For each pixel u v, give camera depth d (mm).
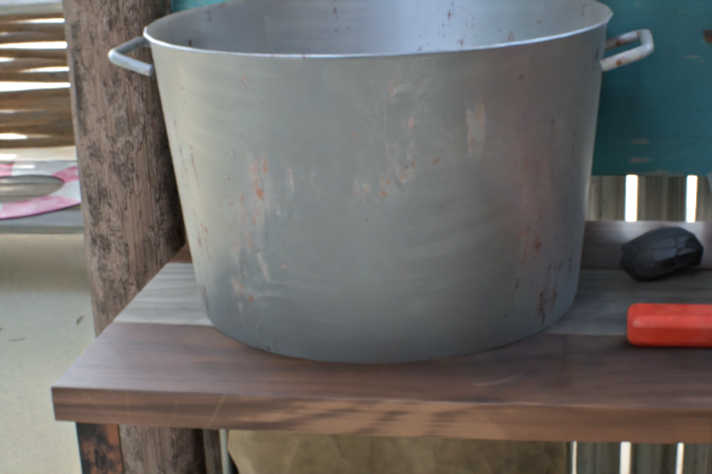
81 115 1140
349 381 858
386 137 821
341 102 814
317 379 864
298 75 813
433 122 820
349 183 834
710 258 1053
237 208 876
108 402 864
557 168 882
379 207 839
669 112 1119
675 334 877
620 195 1213
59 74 3390
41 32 3372
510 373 859
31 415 2281
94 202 1159
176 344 931
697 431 801
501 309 889
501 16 1068
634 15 1100
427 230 847
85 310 2767
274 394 844
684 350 879
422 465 1046
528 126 848
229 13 1055
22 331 2669
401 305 866
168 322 974
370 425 836
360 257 854
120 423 867
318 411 840
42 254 3144
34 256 3129
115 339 944
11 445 2170
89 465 893
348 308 869
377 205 839
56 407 872
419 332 875
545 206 884
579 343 901
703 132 1119
